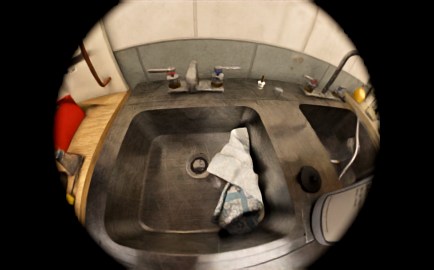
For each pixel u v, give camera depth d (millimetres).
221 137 384
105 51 230
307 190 175
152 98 314
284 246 123
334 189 174
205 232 218
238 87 368
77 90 293
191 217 240
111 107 315
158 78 382
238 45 317
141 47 278
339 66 277
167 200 258
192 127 361
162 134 372
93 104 326
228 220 213
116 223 149
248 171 274
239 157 308
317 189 172
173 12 216
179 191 275
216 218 241
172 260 109
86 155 207
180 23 245
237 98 330
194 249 138
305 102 353
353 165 369
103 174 172
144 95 322
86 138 236
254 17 243
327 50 299
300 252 112
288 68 388
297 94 378
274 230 170
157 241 157
